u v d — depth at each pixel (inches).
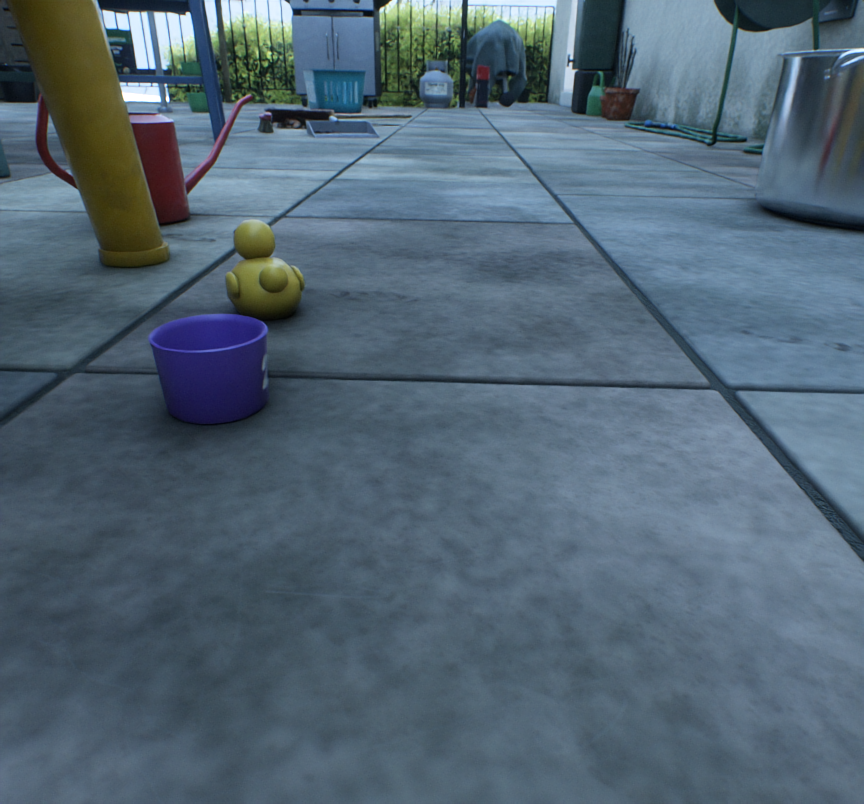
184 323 16.16
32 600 9.99
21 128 101.77
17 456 13.77
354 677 8.81
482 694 8.60
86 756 7.71
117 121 25.54
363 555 11.09
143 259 27.90
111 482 12.95
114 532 11.52
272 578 10.53
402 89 399.59
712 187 54.70
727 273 28.90
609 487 13.14
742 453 14.48
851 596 10.42
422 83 230.32
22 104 191.48
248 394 15.29
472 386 17.43
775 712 8.44
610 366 18.96
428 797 7.34
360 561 10.95
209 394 14.76
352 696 8.53
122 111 25.72
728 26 119.89
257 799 7.28
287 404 16.24
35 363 18.36
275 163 64.52
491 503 12.55
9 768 7.56
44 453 13.90
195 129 107.83
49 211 39.65
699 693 8.68
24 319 21.67
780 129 40.94
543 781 7.54
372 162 67.34
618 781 7.56
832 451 14.64
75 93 24.31
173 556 10.97
